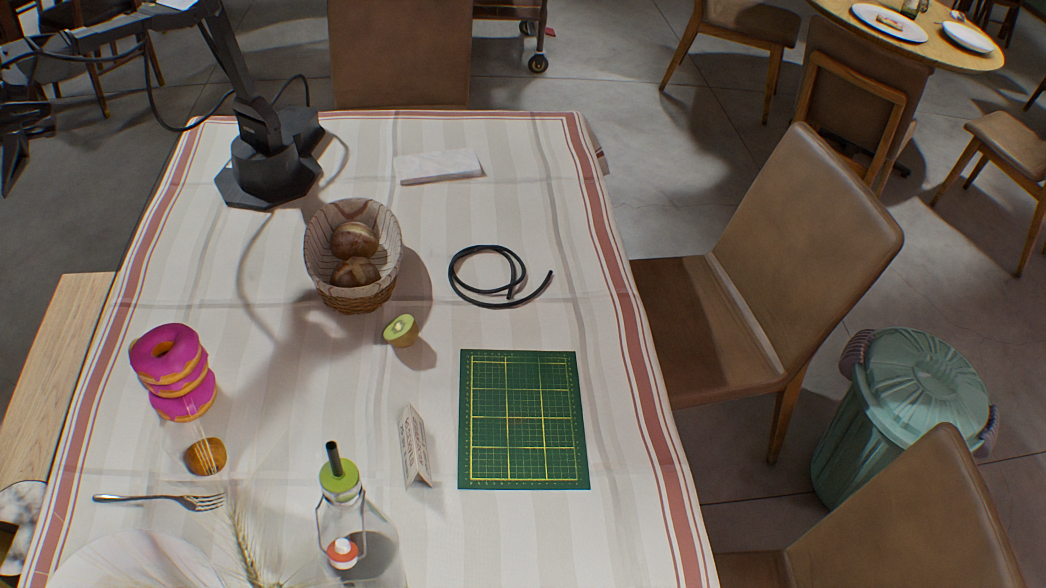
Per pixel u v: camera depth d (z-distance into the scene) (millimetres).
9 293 2023
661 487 920
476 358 1050
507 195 1339
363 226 1156
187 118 2824
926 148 3242
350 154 1397
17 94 718
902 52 2254
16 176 692
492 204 1315
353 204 1187
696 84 3375
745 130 3100
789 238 1505
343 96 2040
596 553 848
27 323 1943
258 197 1261
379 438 939
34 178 2471
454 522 863
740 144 3004
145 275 1107
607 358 1075
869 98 2108
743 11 3034
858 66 2043
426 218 1271
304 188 1289
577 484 914
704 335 1543
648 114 3102
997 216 2884
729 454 1863
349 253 1142
